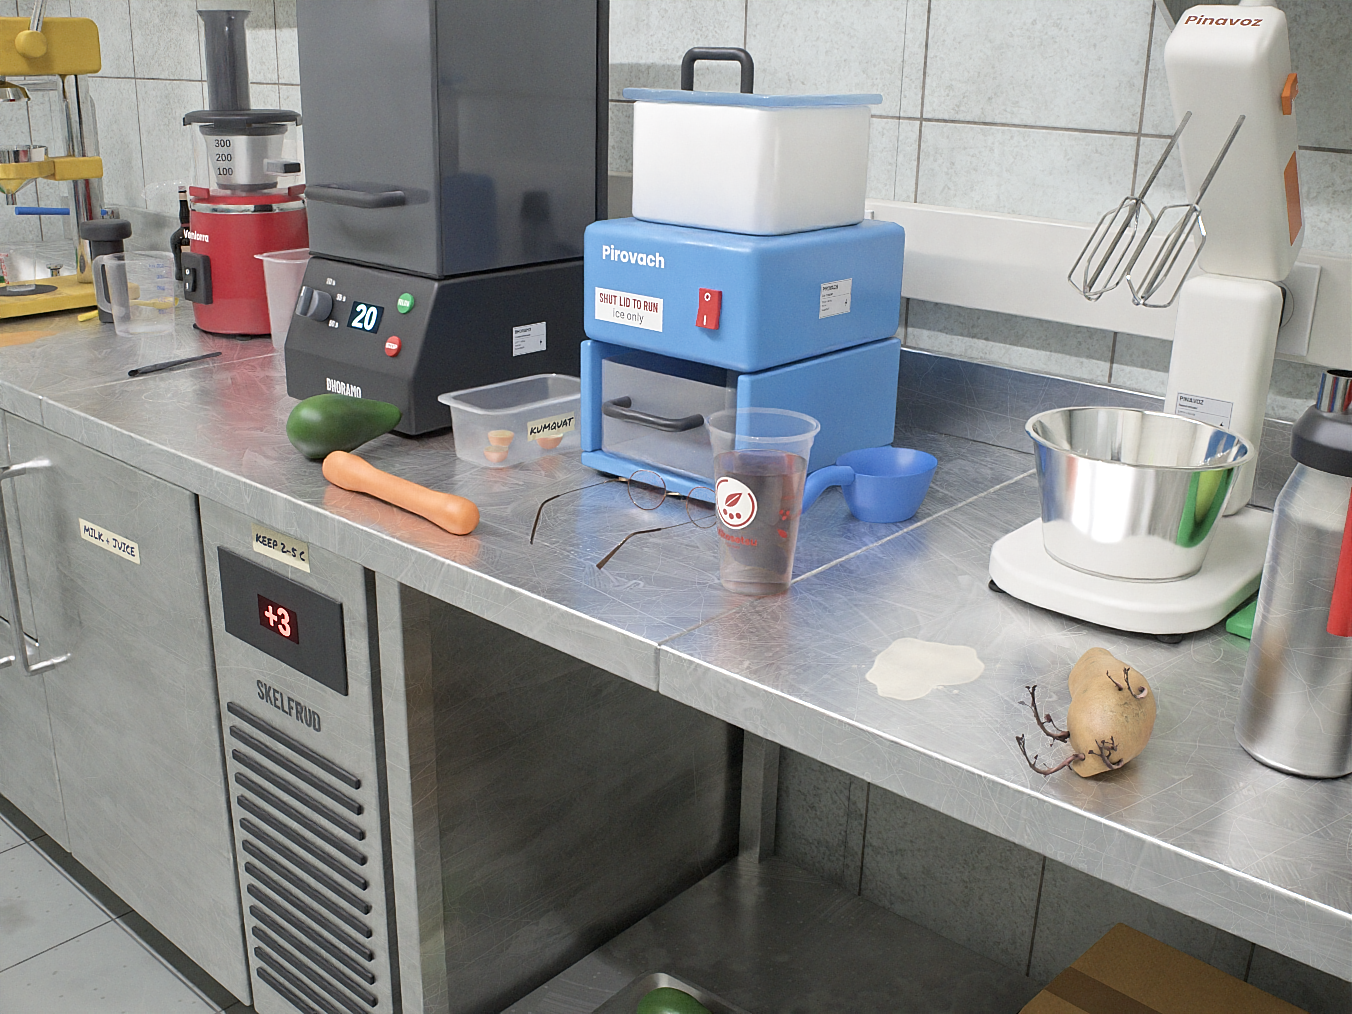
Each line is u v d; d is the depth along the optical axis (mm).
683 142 1198
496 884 1472
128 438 1441
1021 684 909
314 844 1416
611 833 1611
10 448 1712
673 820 1705
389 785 1289
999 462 1402
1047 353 1416
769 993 1546
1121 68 1291
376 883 1347
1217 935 1439
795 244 1170
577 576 1076
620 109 1733
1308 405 1248
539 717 1462
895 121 1471
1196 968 1259
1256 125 995
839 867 1790
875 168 1502
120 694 1655
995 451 1441
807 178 1190
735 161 1165
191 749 1553
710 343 1180
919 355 1497
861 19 1468
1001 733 842
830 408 1268
